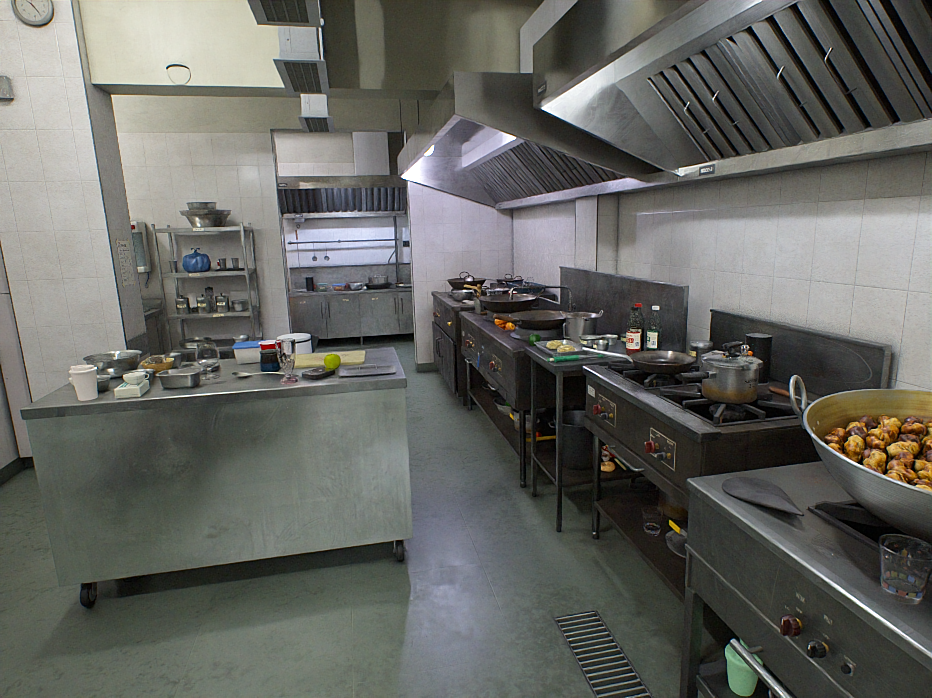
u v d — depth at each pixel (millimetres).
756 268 2490
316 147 7791
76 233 3547
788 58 1719
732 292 2659
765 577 1351
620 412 2342
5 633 2256
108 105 3722
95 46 3455
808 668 1250
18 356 3693
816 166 2112
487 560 2654
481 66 3945
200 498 2377
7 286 3600
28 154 3411
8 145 3381
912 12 1342
